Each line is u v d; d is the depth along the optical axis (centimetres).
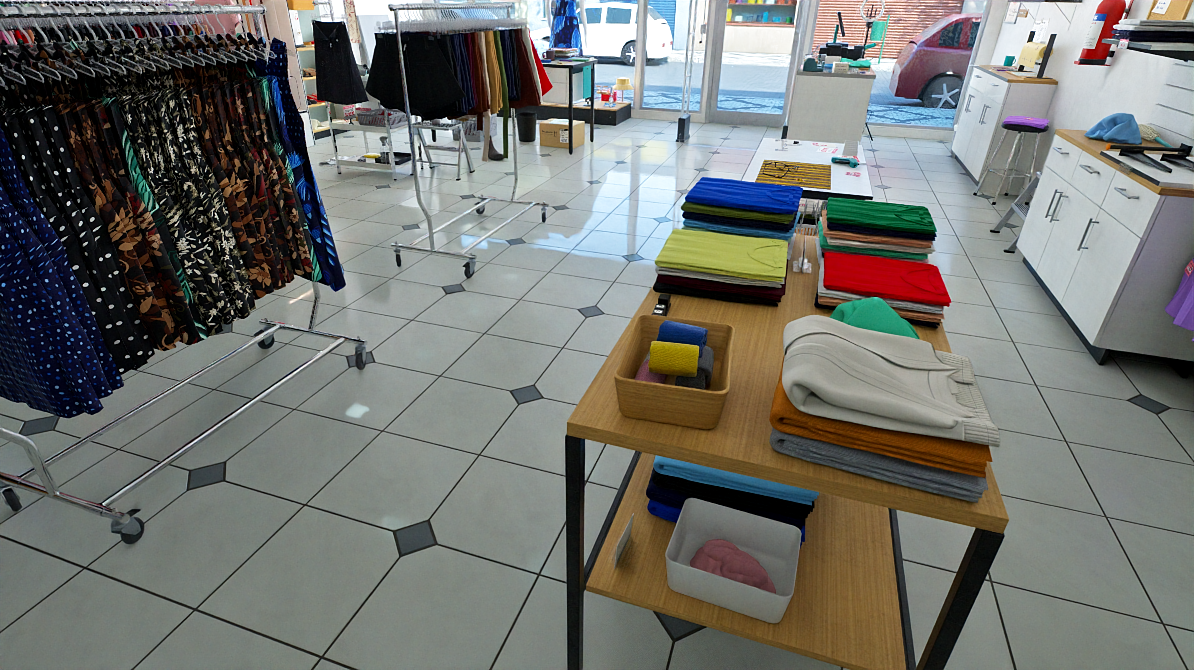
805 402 98.4
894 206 181.9
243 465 209.7
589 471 209.7
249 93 199.9
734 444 105.3
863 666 117.9
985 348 288.9
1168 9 340.2
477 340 288.6
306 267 229.3
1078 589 170.3
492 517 190.5
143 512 190.2
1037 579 173.1
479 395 248.6
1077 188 314.5
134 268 170.1
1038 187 366.0
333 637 154.2
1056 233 330.1
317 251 235.5
